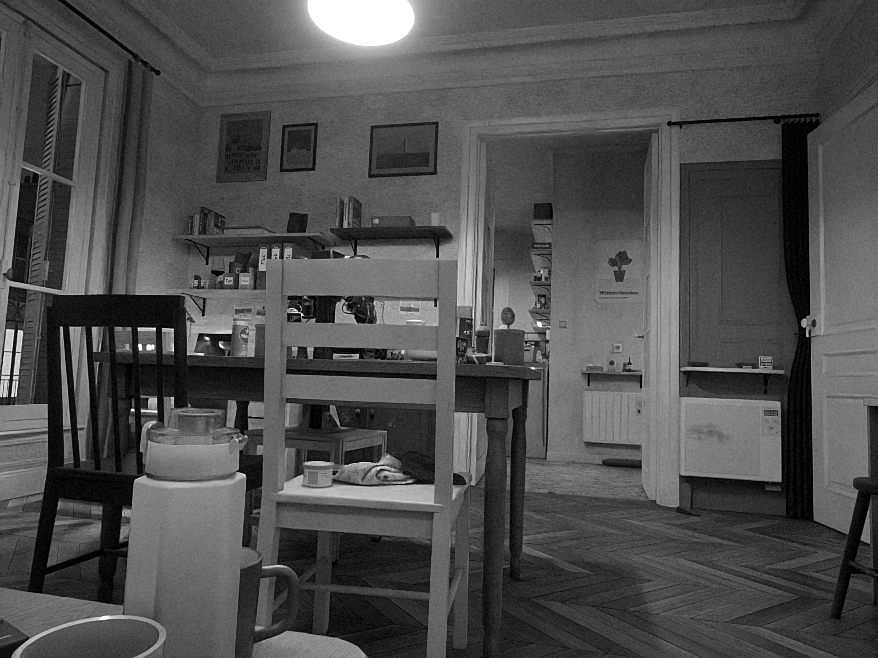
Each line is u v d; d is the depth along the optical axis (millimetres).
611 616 1780
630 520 3071
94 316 1366
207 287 4114
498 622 1439
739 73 3630
